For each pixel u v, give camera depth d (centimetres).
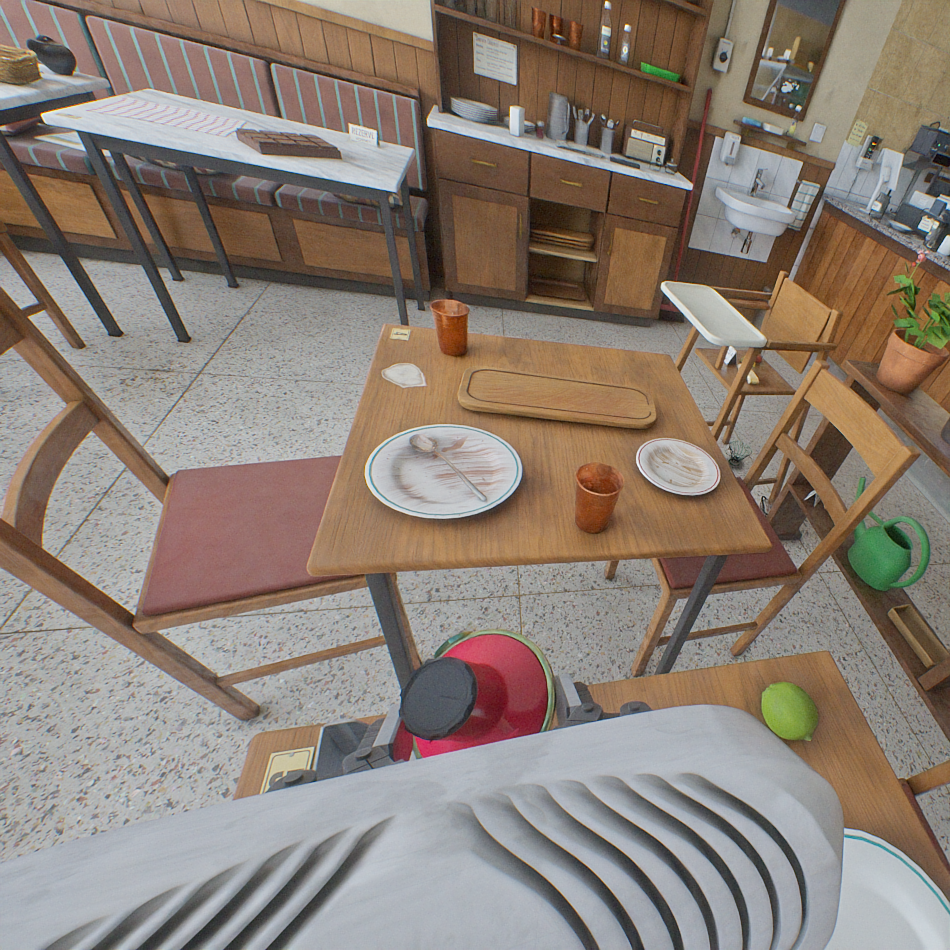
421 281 261.6
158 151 155.5
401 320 211.1
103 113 152.8
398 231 242.1
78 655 108.8
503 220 249.7
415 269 248.3
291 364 202.7
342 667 120.5
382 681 120.4
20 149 188.8
